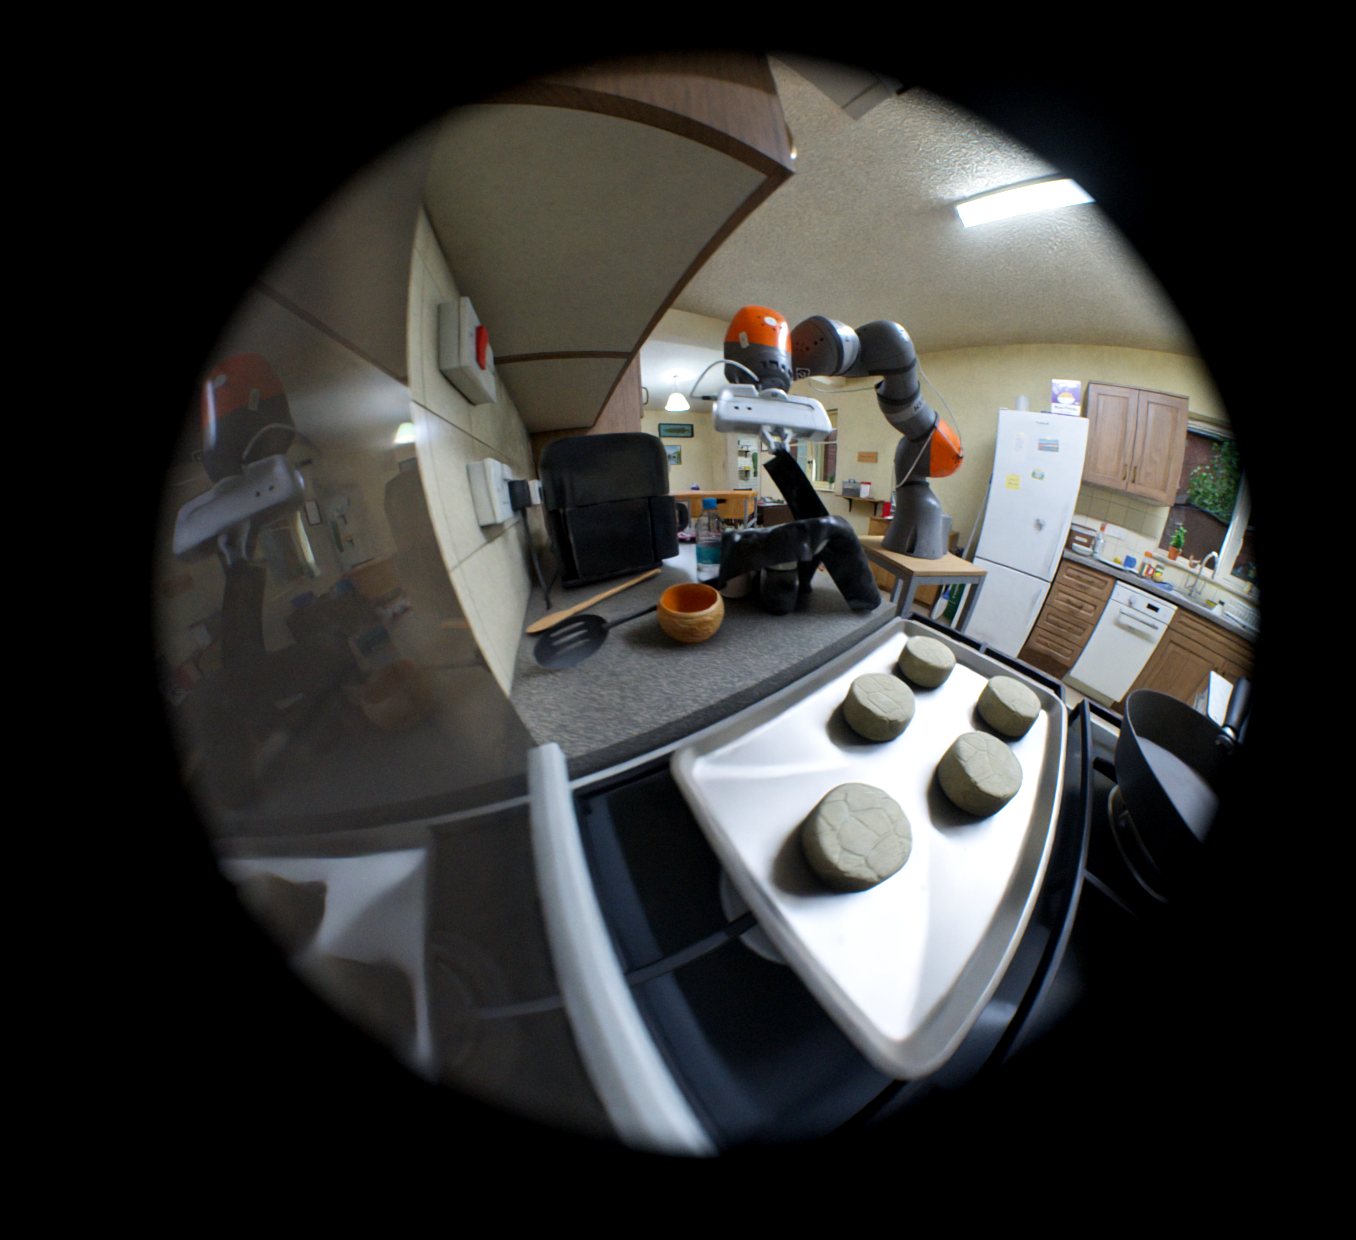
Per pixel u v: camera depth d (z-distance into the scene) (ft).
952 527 6.447
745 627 1.213
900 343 1.257
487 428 1.072
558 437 3.424
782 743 0.594
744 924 0.261
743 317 1.080
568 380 1.735
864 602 1.209
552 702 0.813
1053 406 2.258
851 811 0.342
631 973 0.187
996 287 1.614
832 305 4.037
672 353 7.150
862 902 0.255
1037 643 3.727
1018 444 3.110
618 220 0.389
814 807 0.398
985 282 1.655
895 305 3.413
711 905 0.358
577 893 0.269
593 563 1.702
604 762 0.689
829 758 0.538
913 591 2.174
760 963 0.245
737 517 6.338
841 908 0.256
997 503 3.953
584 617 0.984
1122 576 1.795
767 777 0.516
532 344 1.066
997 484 3.826
